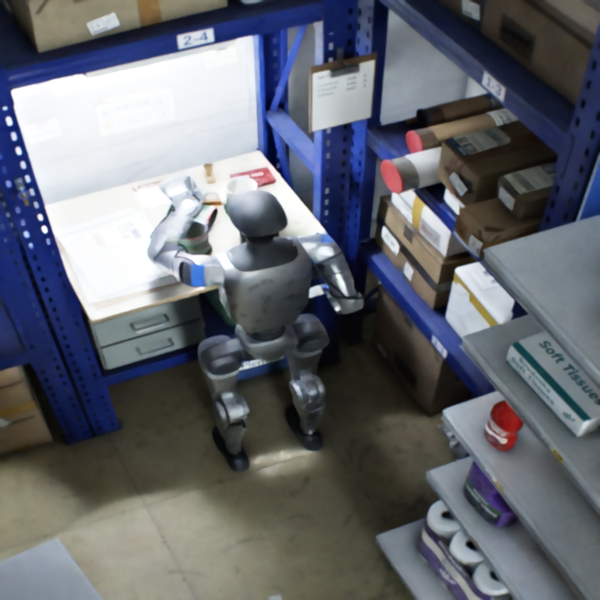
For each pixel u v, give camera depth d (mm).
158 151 2974
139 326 2914
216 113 2936
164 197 2867
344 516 3083
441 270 2702
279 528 3056
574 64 1820
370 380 3441
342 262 2428
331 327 3293
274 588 2917
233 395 2936
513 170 2184
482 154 2200
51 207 2850
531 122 1916
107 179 2988
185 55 2127
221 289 2465
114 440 3279
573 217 1922
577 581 1988
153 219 2812
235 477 3183
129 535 3039
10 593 2050
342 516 3083
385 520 3072
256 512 3095
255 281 2353
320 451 3247
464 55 2030
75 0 1945
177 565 2970
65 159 2855
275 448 3256
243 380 3445
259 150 3020
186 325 3001
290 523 3067
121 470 3200
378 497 3128
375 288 3382
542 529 2071
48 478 3178
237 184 2783
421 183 2414
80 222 2806
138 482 3169
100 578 2938
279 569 2960
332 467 3205
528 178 2082
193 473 3192
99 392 3082
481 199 2228
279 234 2767
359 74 2344
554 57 1865
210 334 3142
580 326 1649
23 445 3219
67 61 2020
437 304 2847
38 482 3168
